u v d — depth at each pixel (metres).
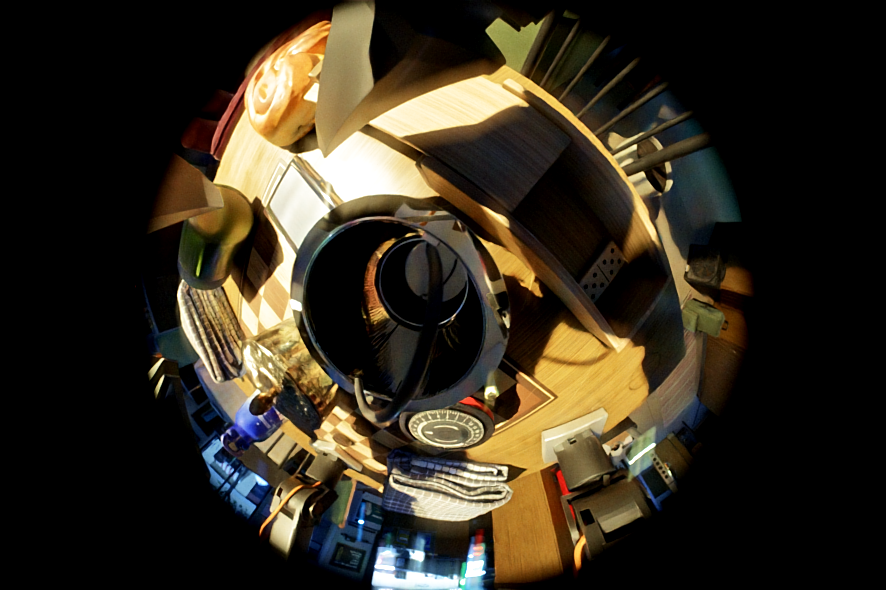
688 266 0.642
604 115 0.515
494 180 0.067
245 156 0.098
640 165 0.200
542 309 0.120
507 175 0.066
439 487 0.140
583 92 0.488
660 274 0.071
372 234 0.069
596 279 0.098
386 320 0.118
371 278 0.114
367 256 0.094
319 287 0.063
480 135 0.061
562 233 0.100
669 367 0.126
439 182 0.076
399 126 0.062
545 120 0.055
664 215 0.622
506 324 0.051
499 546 0.364
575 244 0.101
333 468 0.185
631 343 0.121
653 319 0.113
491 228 0.092
